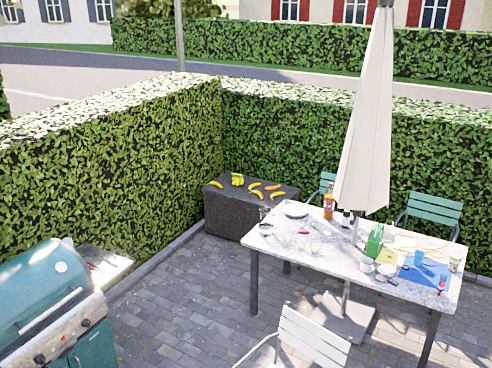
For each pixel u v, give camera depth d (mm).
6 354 2035
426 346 2718
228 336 3290
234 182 4419
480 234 3723
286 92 4399
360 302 3535
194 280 3911
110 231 3602
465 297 3643
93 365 2544
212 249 4359
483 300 3603
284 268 3962
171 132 4000
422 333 3281
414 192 3649
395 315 3466
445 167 3654
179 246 4387
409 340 3220
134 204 3781
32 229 2932
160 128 3855
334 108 3971
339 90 4514
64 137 2967
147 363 3059
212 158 4744
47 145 2880
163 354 3134
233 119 4657
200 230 4675
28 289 2180
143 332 3339
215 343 3227
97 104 3522
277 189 4340
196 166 4527
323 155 4240
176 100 3974
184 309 3567
